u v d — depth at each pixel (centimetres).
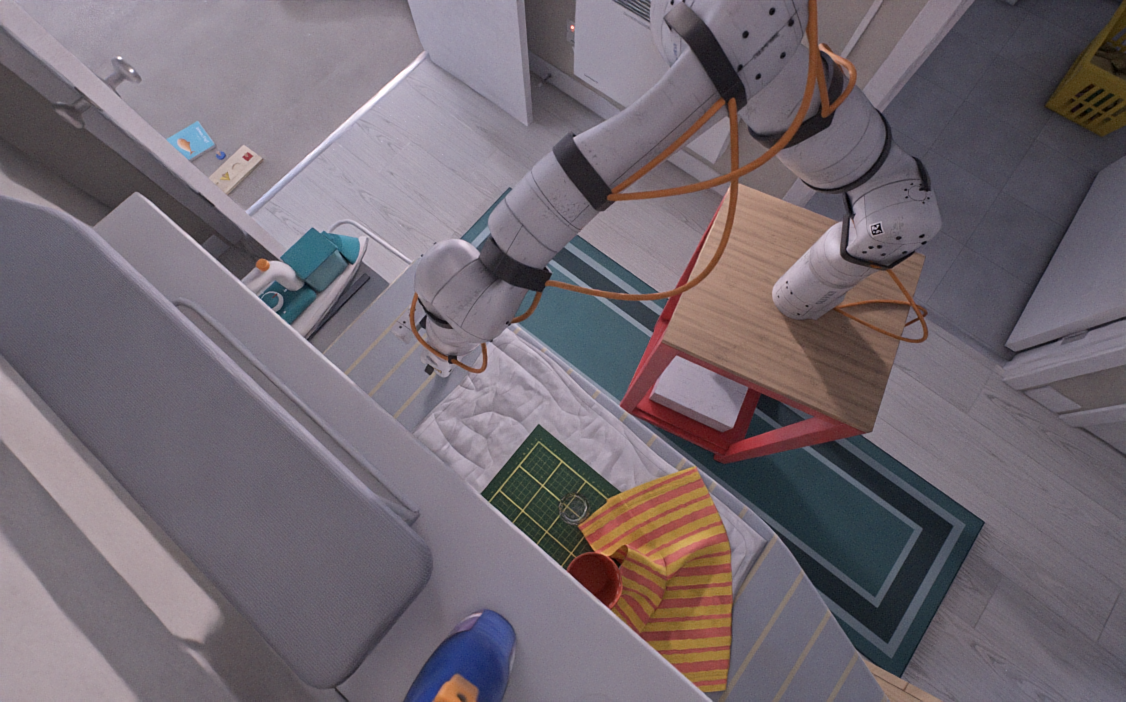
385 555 30.7
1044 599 154.7
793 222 98.3
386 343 89.2
